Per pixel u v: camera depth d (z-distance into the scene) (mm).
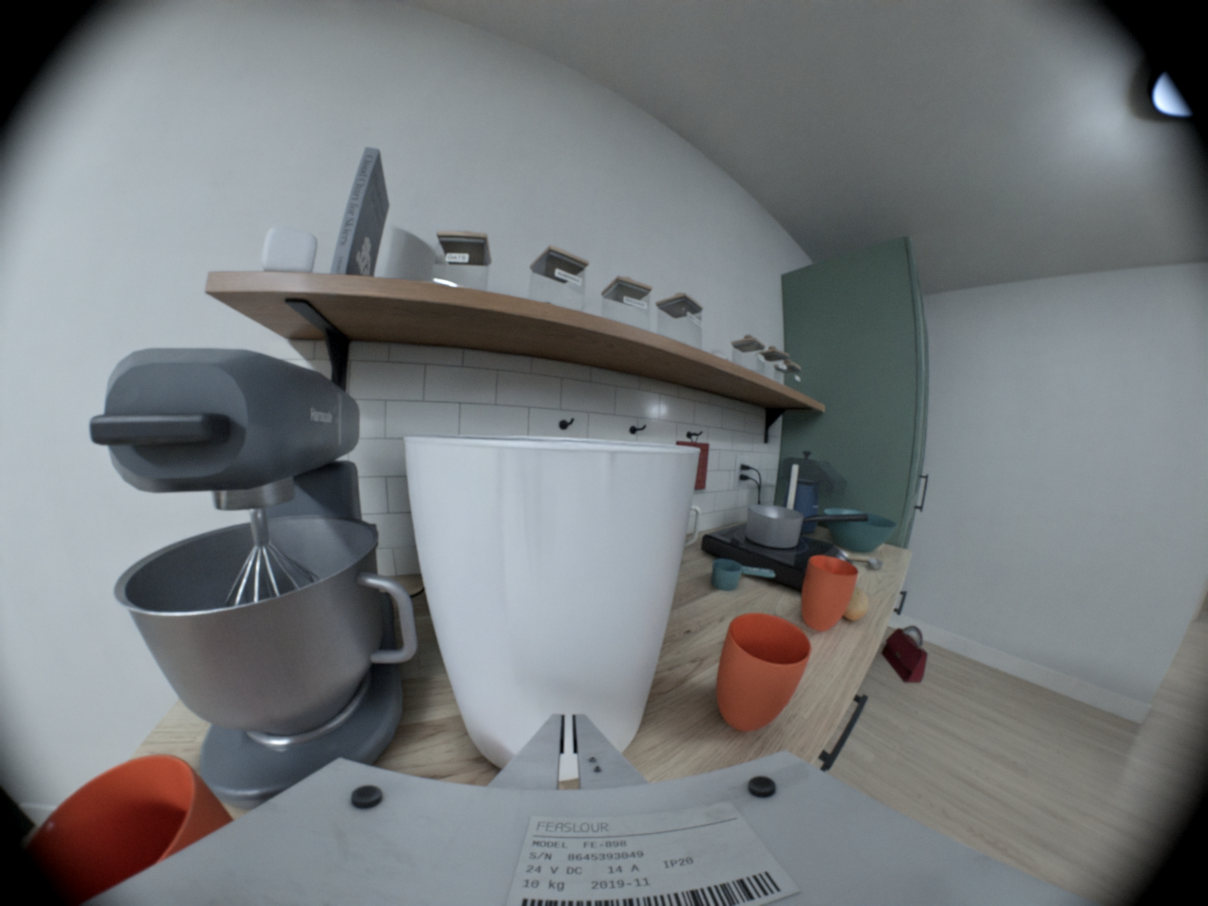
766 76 422
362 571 187
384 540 485
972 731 552
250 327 307
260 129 206
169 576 109
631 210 663
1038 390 700
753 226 957
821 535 897
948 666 938
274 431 118
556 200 558
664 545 170
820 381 1000
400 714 205
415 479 152
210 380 84
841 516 590
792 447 1135
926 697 813
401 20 243
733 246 896
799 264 1194
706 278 837
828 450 989
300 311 258
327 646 145
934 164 455
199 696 76
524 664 148
